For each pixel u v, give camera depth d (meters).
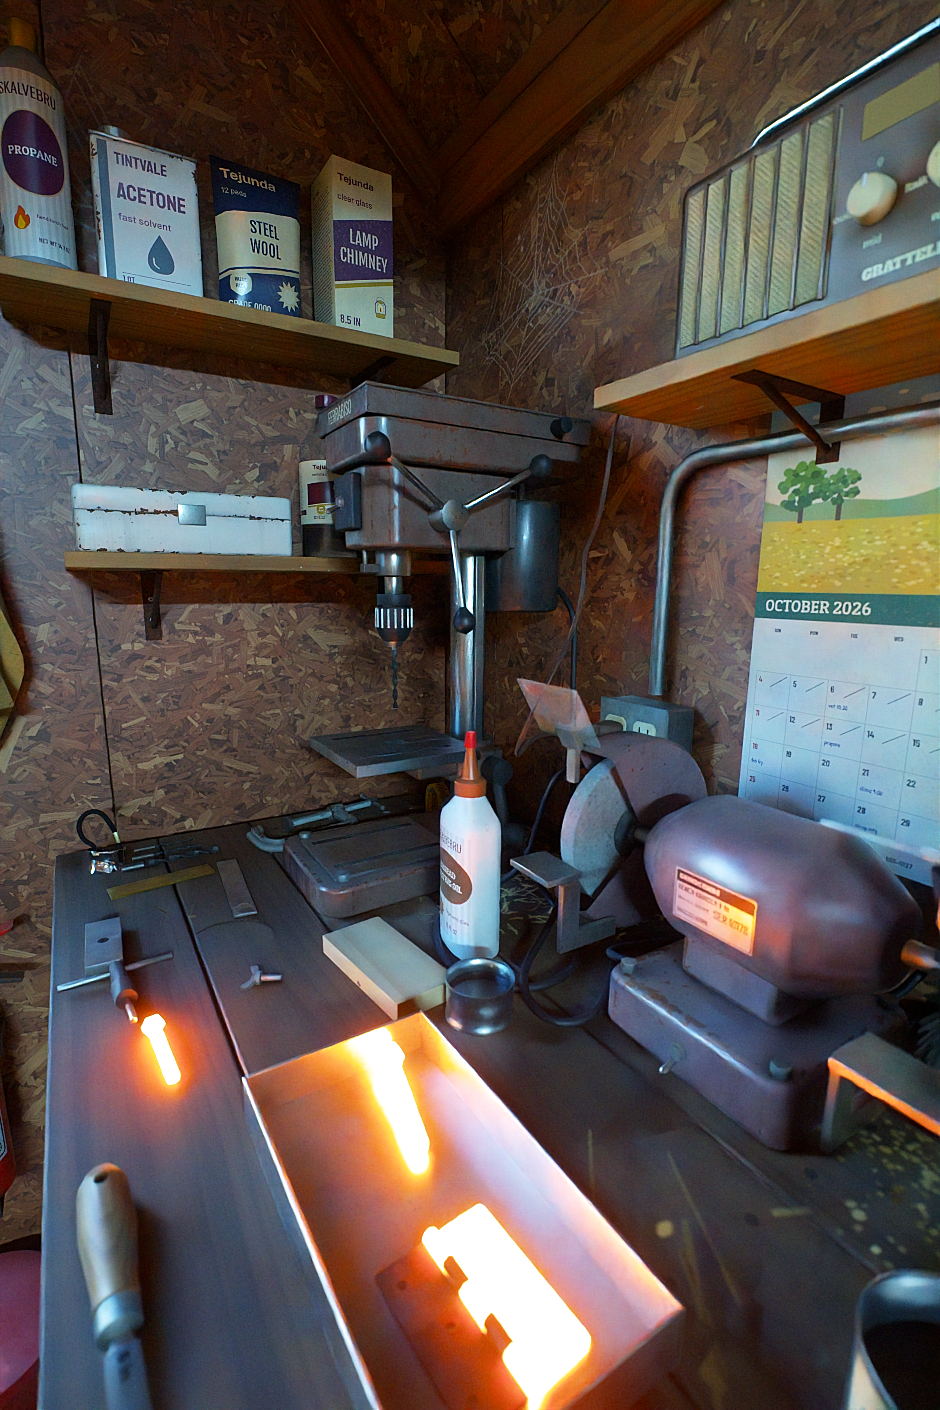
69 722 0.925
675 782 0.621
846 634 0.585
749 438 0.632
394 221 1.042
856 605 0.575
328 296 0.921
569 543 0.899
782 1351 0.312
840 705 0.596
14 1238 1.002
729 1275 0.348
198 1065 0.500
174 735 1.002
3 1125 0.892
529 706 1.015
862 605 0.571
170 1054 0.499
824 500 0.590
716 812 0.509
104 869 0.828
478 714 0.845
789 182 0.468
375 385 0.657
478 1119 0.448
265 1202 0.388
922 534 0.525
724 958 0.497
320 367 0.996
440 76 0.929
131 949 0.657
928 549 0.522
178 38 0.853
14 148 0.708
